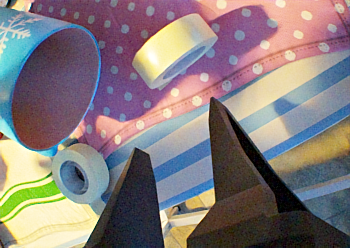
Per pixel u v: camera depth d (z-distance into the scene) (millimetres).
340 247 61
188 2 200
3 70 150
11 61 149
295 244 51
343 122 961
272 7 181
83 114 236
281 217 51
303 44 180
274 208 63
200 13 199
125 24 220
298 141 203
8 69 149
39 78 252
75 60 234
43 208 311
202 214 1103
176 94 220
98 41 232
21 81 256
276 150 209
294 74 189
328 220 1071
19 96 249
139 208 144
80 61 232
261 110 204
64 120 234
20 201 327
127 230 134
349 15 163
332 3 165
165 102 226
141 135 242
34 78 254
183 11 203
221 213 71
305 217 51
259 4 183
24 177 311
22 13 182
